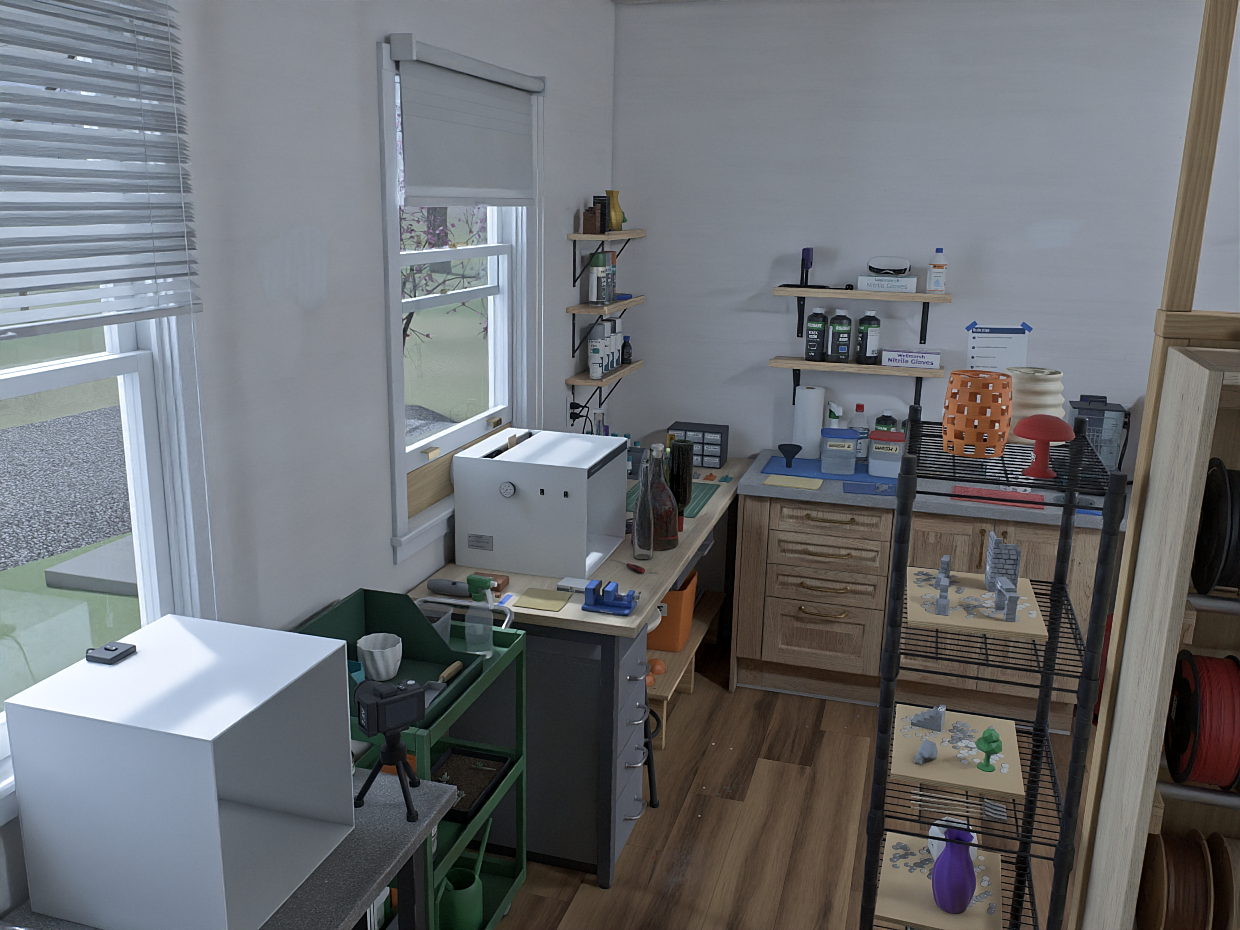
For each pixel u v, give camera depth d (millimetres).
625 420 4578
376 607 2521
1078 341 3985
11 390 1618
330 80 2320
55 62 1533
